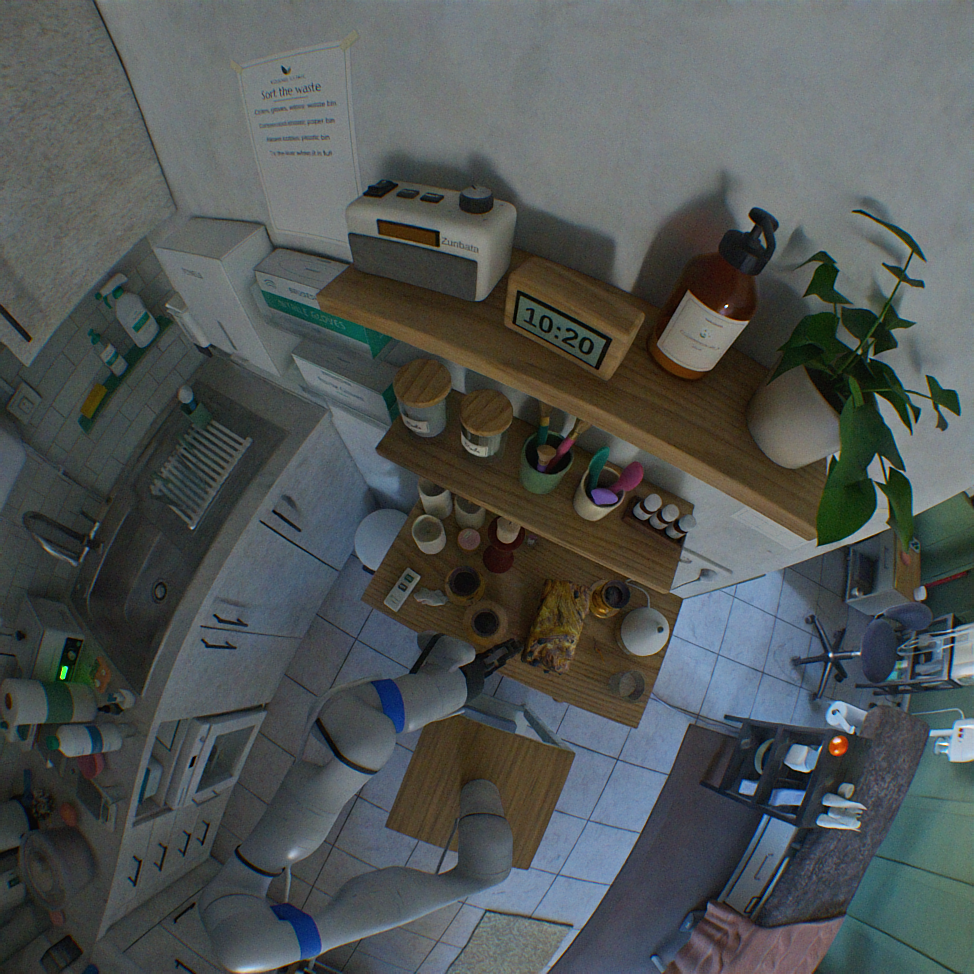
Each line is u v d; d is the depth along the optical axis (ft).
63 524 1.977
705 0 0.292
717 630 5.892
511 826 2.356
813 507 0.950
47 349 1.321
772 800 3.430
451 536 3.103
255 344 1.936
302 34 0.511
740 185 0.705
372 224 0.853
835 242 0.681
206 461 2.803
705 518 2.137
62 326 1.388
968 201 0.311
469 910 3.666
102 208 0.890
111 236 1.072
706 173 0.723
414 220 0.824
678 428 0.973
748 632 5.937
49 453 1.658
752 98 0.478
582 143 0.788
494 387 1.978
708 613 5.988
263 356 2.037
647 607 3.088
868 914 2.479
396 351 2.052
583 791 4.698
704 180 0.743
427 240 0.858
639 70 0.537
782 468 0.982
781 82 0.400
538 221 1.073
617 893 3.963
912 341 0.736
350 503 4.625
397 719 1.266
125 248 1.228
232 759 3.587
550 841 4.328
